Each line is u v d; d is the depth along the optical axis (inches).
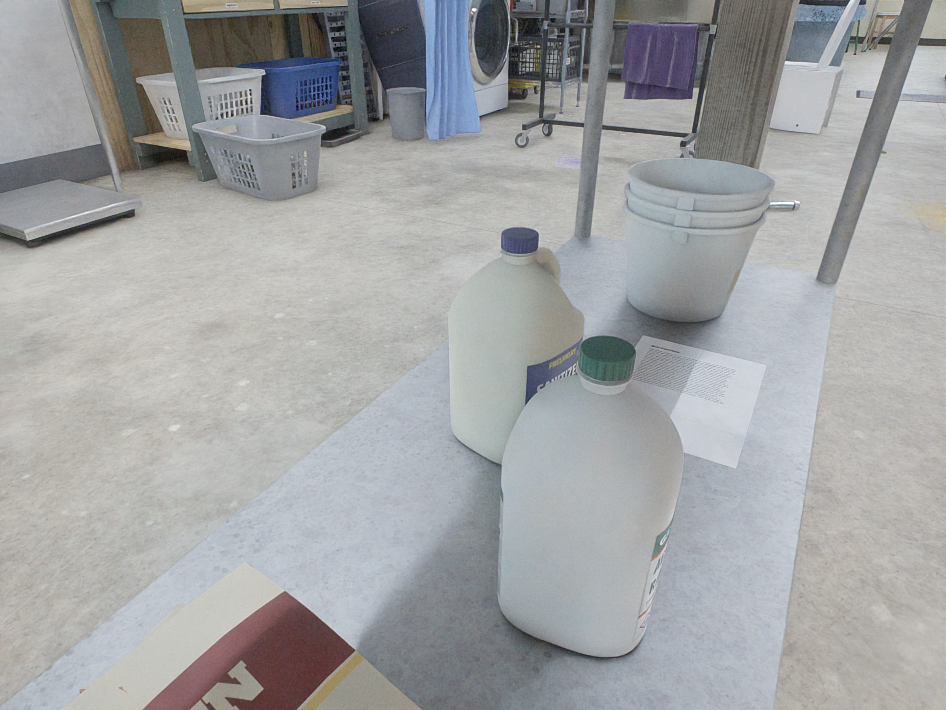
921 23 41.62
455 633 23.83
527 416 20.90
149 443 49.88
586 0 172.16
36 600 37.14
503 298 28.18
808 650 34.21
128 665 19.77
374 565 26.64
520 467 20.13
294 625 20.97
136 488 45.41
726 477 31.33
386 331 65.92
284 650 20.09
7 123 104.17
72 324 67.50
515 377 28.83
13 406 54.34
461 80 144.54
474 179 117.48
